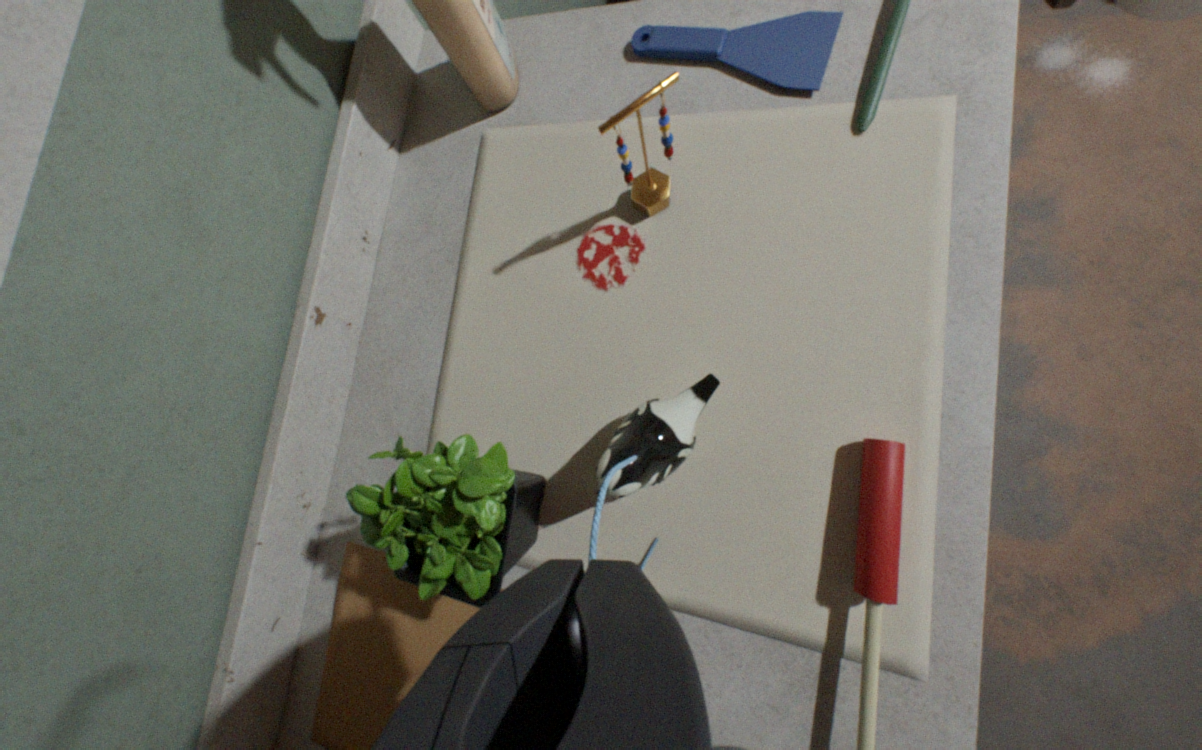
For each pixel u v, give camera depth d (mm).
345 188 416
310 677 419
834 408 317
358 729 395
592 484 363
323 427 426
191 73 308
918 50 336
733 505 328
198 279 329
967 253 307
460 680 85
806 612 305
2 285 237
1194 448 883
